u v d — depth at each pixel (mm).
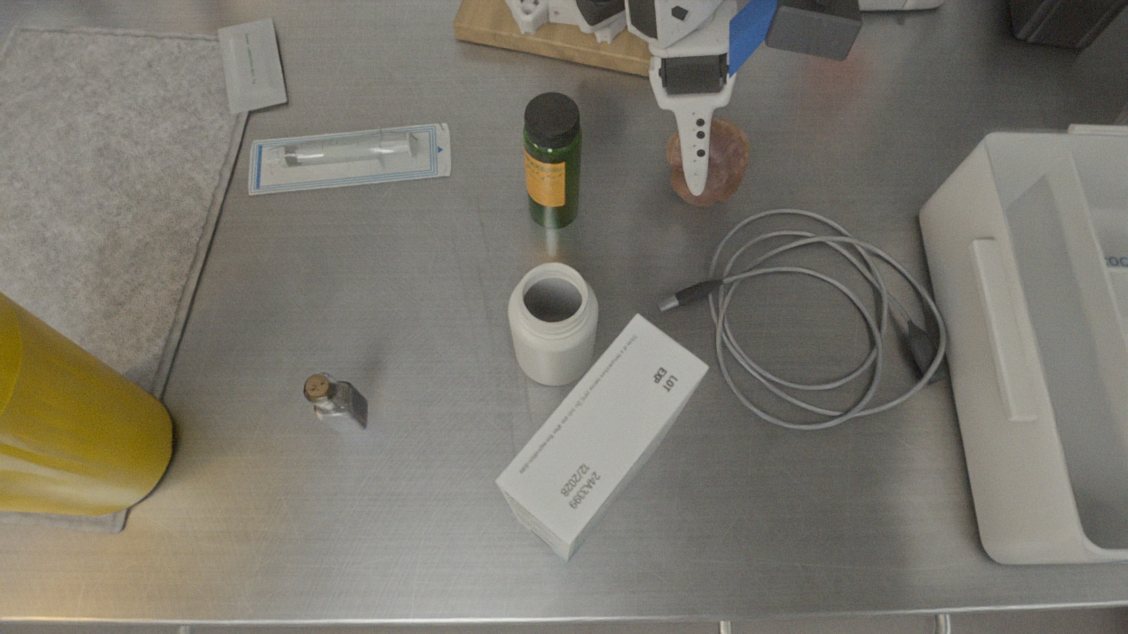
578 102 503
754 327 439
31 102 497
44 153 481
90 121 491
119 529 387
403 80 509
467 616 374
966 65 521
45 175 474
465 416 416
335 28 528
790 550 389
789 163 485
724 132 442
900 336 438
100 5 536
